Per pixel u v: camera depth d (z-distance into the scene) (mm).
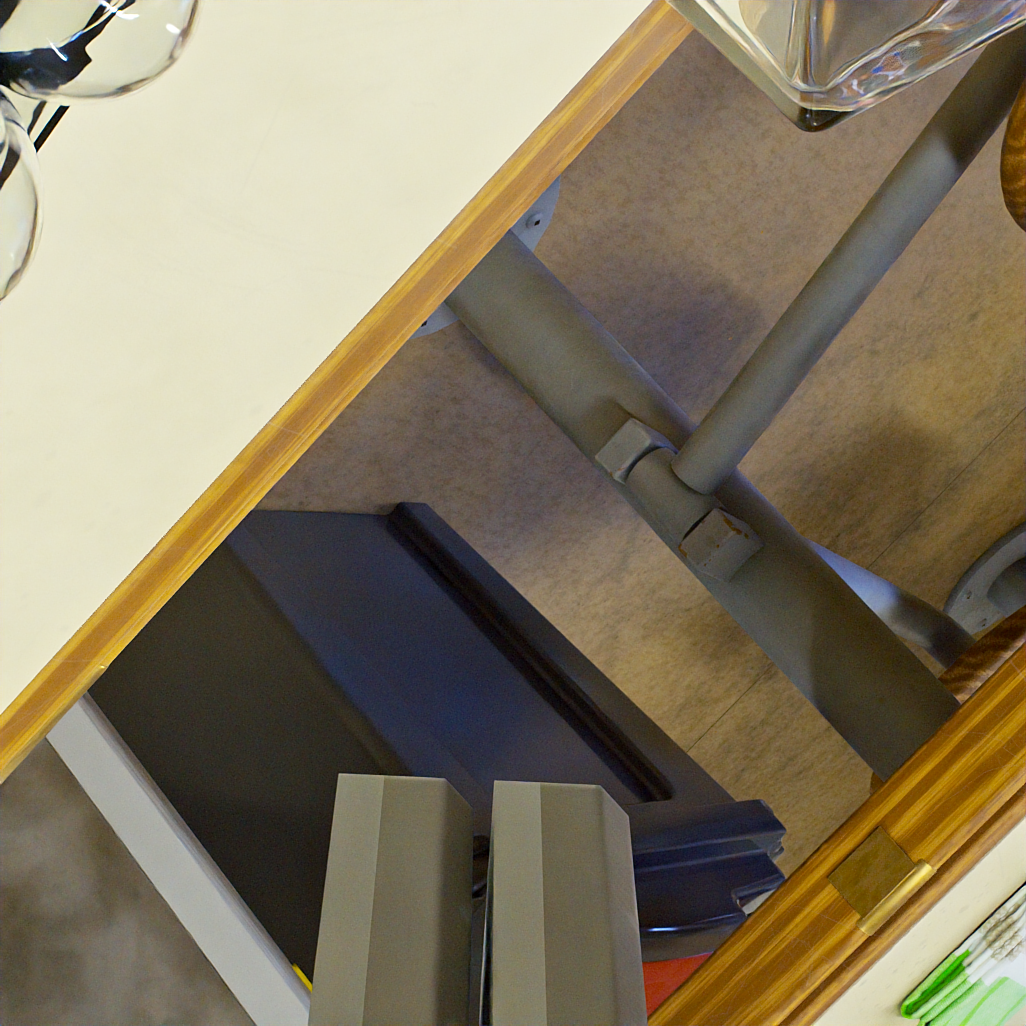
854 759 3520
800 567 1824
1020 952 1478
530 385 1945
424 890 160
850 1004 1433
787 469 2738
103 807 1131
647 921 1937
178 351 631
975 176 2533
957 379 2846
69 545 661
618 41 656
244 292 631
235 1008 1083
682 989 1415
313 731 1945
